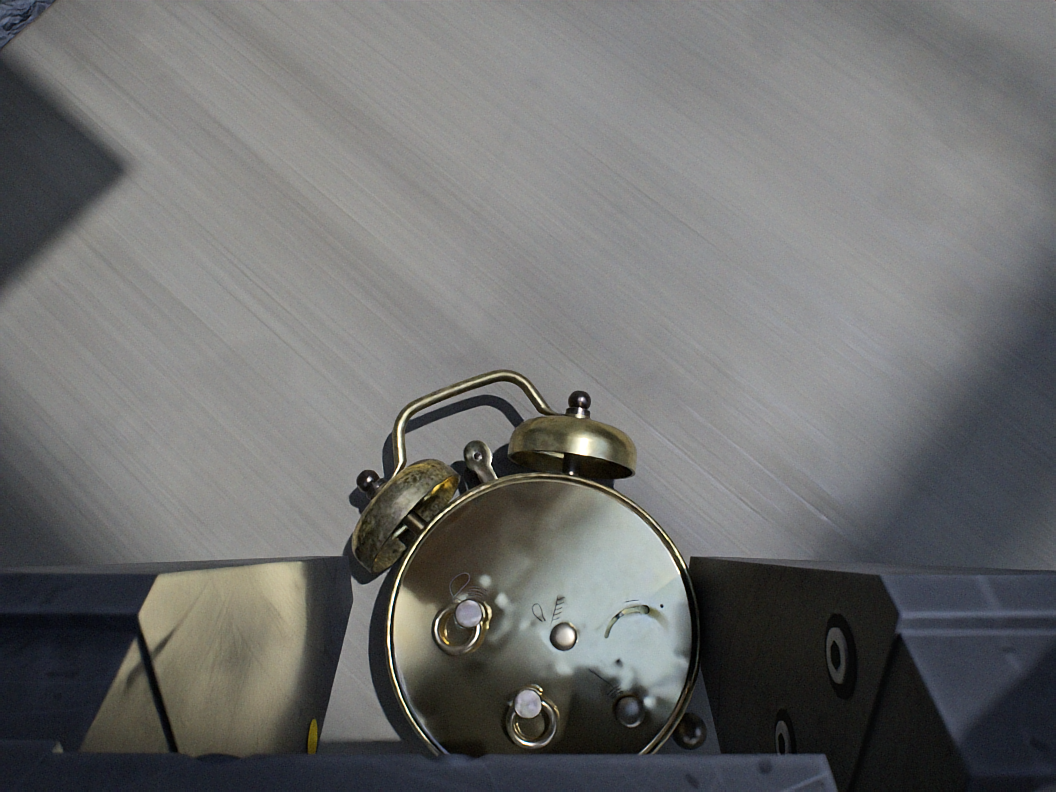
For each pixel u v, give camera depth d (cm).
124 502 19.0
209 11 22.3
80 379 19.8
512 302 19.7
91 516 18.9
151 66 22.0
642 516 16.0
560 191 20.4
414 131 21.0
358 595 18.2
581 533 15.8
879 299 19.2
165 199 20.9
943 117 20.3
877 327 19.1
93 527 18.9
